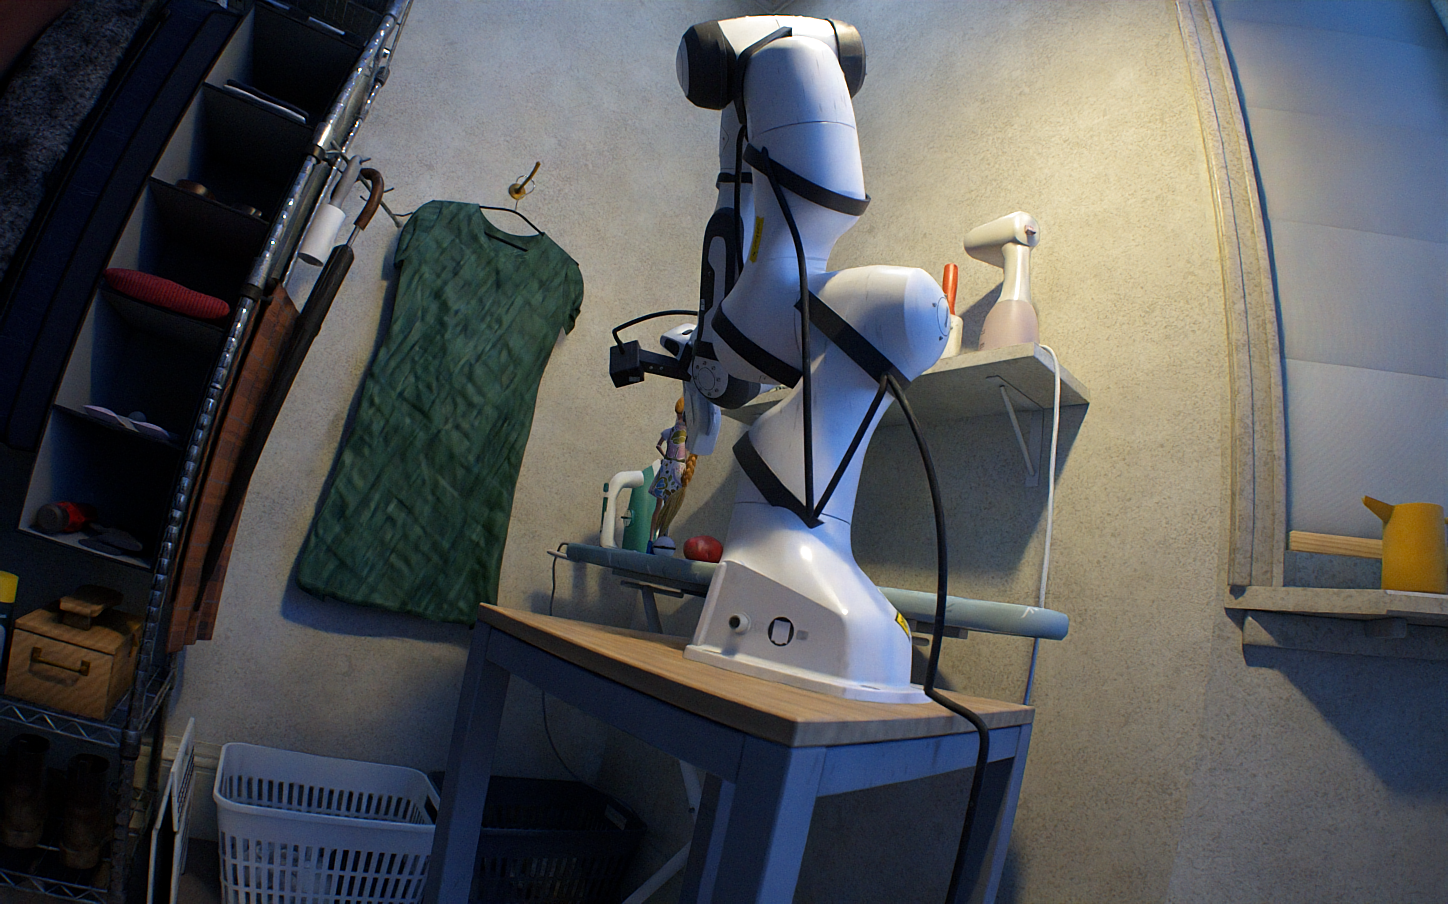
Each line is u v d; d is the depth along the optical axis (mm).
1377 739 564
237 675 1182
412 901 1056
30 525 723
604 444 1771
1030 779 813
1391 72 781
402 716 1390
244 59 1011
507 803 1466
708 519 1633
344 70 1084
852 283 586
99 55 673
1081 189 1030
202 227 973
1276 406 713
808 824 324
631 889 1376
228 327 892
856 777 358
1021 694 872
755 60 599
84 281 731
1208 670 676
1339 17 843
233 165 1116
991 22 1321
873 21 1724
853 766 356
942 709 458
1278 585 656
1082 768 761
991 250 1000
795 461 570
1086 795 742
